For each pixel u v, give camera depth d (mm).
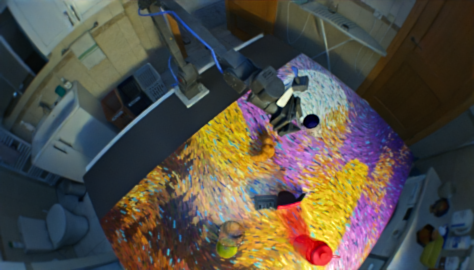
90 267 802
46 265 393
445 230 415
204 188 684
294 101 469
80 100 995
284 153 735
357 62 1549
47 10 368
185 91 797
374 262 584
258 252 579
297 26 1878
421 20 647
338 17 1241
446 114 855
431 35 646
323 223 610
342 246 562
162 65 2029
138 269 536
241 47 1021
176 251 580
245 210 647
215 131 784
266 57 973
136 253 566
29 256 483
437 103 920
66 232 927
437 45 644
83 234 1235
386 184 650
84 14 614
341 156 719
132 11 1209
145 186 688
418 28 722
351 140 749
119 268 1150
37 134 870
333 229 596
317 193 661
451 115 793
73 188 1275
